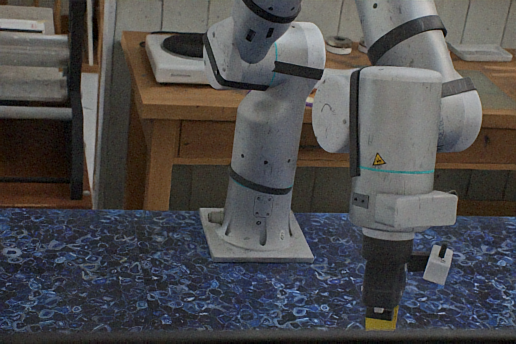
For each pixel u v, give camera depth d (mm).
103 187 3256
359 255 1947
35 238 1864
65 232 1897
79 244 1862
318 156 2711
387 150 1163
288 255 1885
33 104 2718
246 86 1753
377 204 1165
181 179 3307
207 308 1713
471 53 3195
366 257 1212
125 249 1864
